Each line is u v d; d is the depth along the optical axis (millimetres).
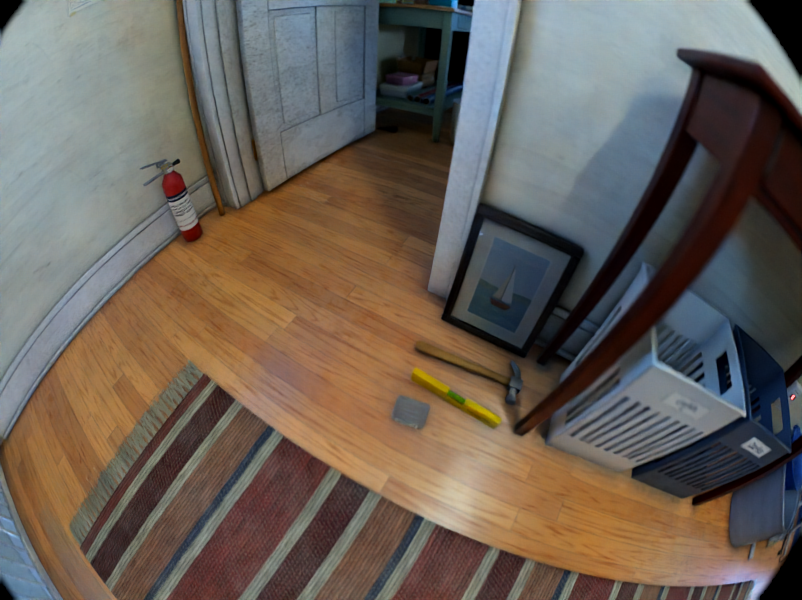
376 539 511
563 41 334
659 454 447
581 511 528
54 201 536
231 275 927
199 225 1025
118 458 537
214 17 593
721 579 245
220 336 789
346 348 788
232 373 725
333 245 1021
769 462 227
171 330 789
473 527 529
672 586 323
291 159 1221
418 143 1567
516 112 474
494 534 517
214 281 910
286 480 575
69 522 381
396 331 825
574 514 526
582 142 443
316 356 770
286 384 718
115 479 504
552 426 644
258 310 848
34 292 554
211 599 381
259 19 698
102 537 393
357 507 551
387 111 1916
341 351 782
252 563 453
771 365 317
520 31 359
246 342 783
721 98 146
